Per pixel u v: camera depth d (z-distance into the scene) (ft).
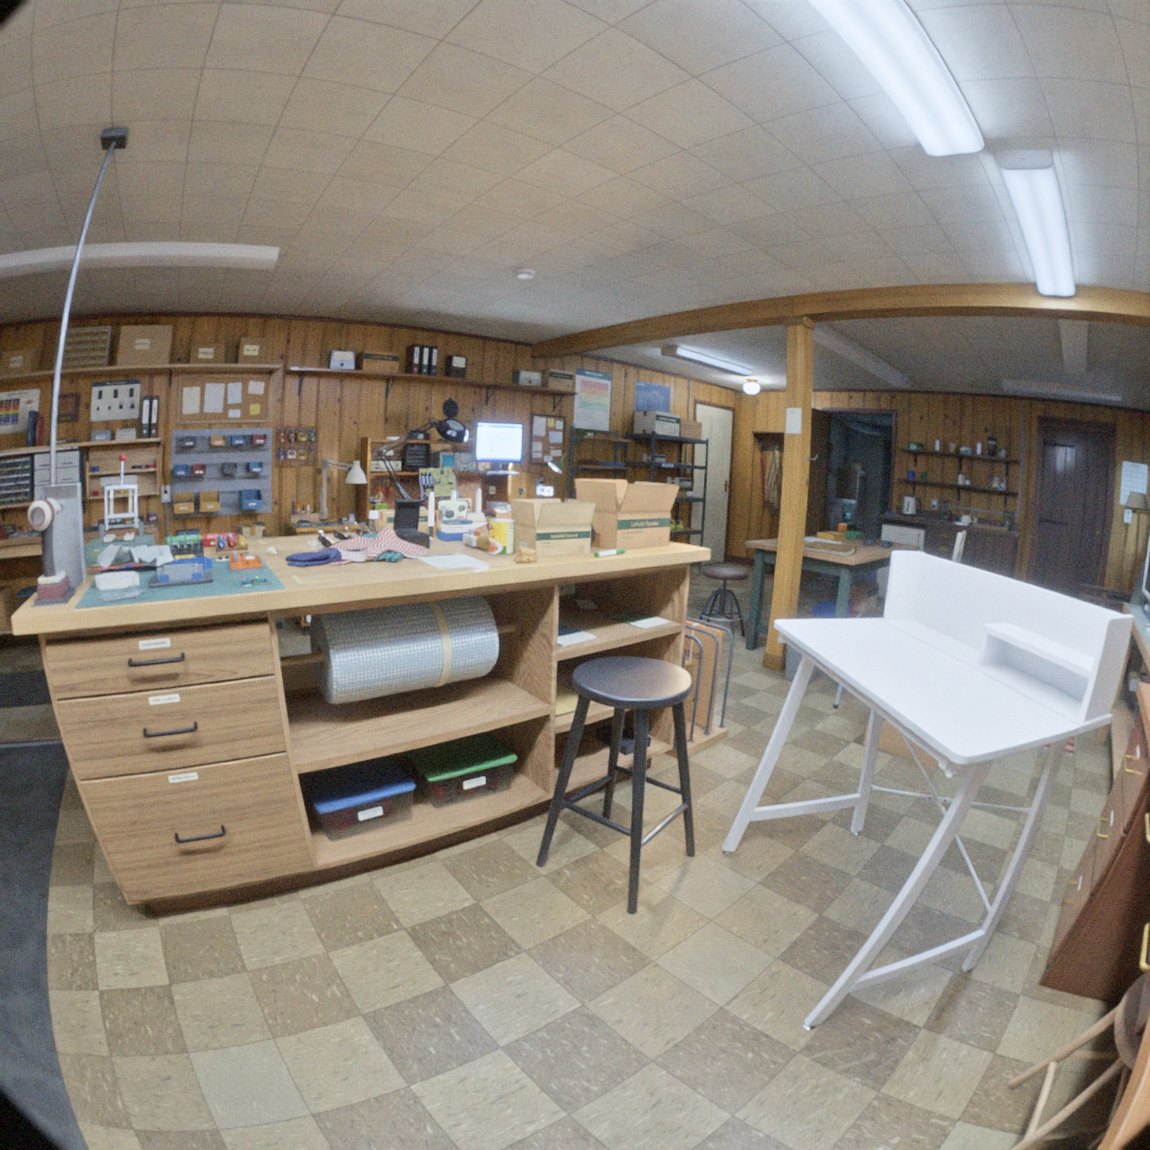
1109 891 2.234
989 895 3.889
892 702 3.088
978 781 2.534
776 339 13.567
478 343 15.233
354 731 4.620
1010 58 1.971
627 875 4.934
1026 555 14.734
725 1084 2.445
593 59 3.443
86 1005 1.730
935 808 5.669
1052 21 1.226
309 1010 2.764
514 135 4.816
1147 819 1.686
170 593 3.185
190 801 3.236
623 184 5.998
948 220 5.244
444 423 12.244
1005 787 5.827
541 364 16.750
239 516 11.722
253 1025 2.428
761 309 10.367
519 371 15.685
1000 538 14.149
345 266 8.728
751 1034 2.892
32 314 6.699
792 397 10.215
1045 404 13.616
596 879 4.862
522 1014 3.136
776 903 4.410
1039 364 10.284
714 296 10.553
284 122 3.866
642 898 4.587
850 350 12.632
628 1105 2.316
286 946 3.360
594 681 4.660
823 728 8.245
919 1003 2.830
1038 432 13.936
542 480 17.335
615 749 5.492
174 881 3.098
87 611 2.589
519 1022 3.053
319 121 4.017
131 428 9.503
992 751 2.335
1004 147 3.257
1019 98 2.416
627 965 3.717
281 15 2.215
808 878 4.732
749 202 6.126
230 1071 1.913
